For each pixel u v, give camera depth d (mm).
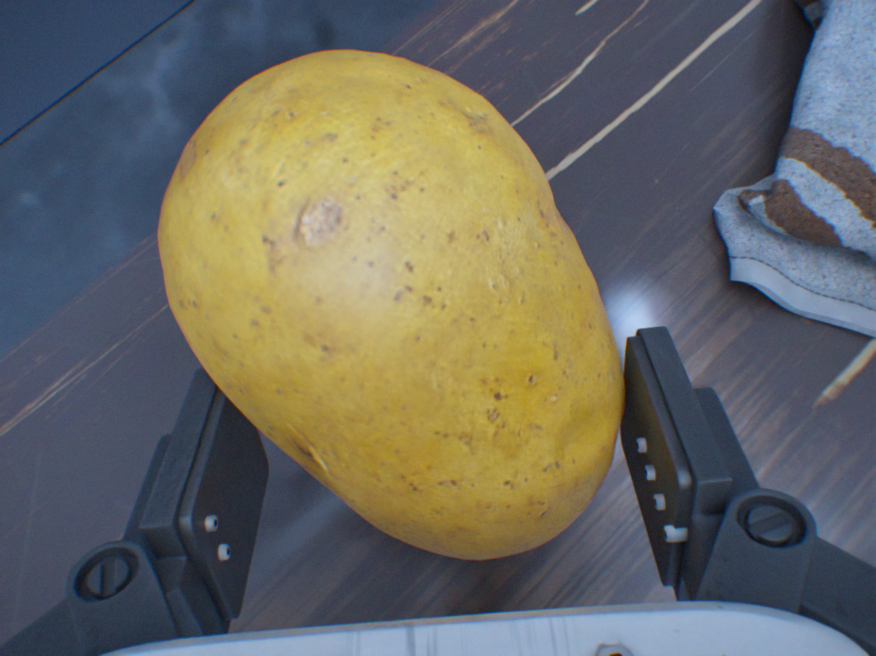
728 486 112
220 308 112
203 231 112
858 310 268
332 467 127
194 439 129
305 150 108
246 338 112
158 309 302
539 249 120
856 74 270
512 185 117
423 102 115
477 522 129
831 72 272
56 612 114
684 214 294
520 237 118
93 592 111
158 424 283
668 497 122
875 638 99
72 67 344
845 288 272
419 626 84
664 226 293
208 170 113
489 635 83
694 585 119
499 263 115
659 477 127
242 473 145
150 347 296
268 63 346
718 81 317
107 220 322
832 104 267
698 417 122
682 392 127
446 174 110
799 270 273
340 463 125
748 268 268
